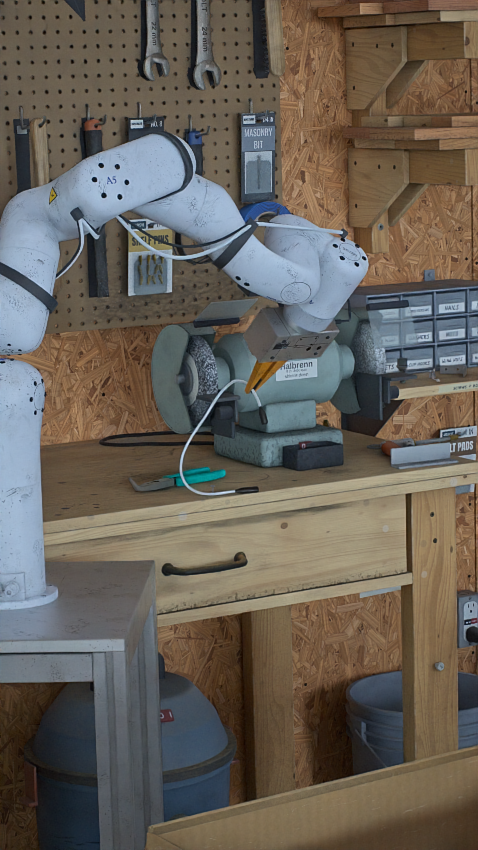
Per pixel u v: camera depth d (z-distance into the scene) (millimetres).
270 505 3277
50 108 3654
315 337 3122
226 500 3236
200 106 3799
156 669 2946
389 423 4123
